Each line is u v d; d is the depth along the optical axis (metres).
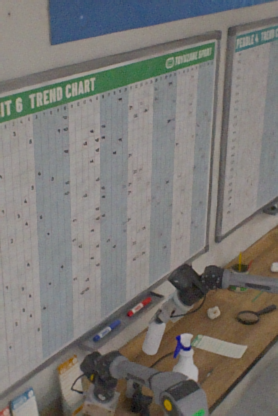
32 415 1.949
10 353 1.834
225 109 2.557
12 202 1.706
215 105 2.467
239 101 2.629
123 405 2.170
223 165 2.635
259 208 3.038
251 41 2.597
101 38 1.875
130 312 2.236
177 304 2.040
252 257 3.097
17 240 1.754
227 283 1.978
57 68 1.746
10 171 1.675
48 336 1.958
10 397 1.904
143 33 2.032
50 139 1.770
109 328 2.148
